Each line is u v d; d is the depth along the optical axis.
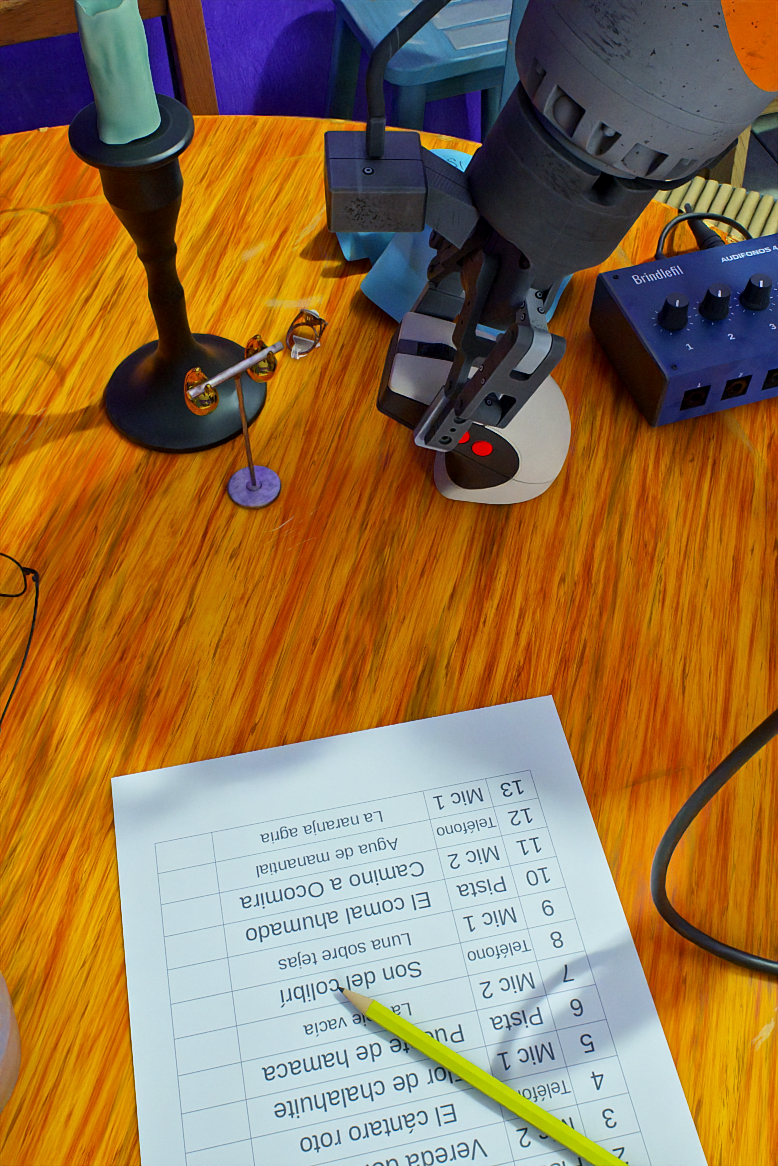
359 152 0.492
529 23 0.444
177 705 0.565
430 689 0.569
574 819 0.529
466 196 0.502
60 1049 0.474
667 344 0.643
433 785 0.539
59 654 0.582
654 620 0.592
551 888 0.511
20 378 0.693
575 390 0.685
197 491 0.642
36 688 0.571
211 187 0.796
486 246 0.539
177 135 0.532
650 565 0.612
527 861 0.518
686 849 0.522
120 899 0.510
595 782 0.541
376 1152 0.451
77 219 0.777
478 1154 0.450
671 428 0.667
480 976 0.489
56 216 0.779
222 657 0.580
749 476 0.646
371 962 0.493
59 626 0.591
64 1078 0.467
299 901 0.508
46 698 0.567
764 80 0.418
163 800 0.535
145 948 0.496
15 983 0.489
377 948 0.496
